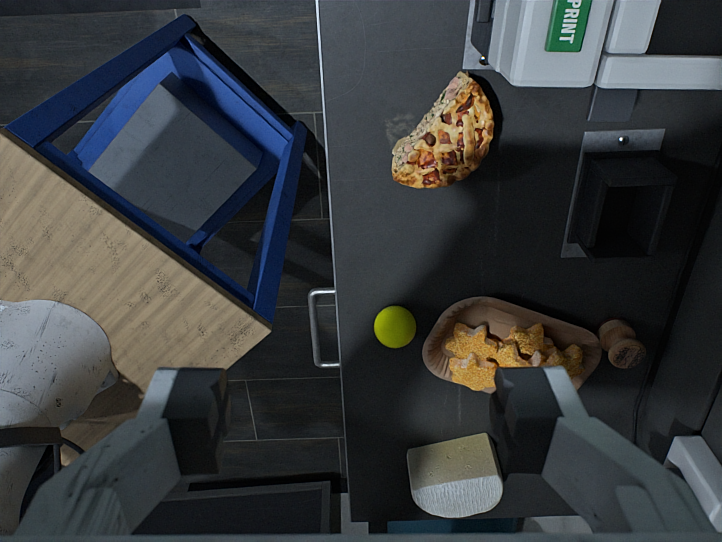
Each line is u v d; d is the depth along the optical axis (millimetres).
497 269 620
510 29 367
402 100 519
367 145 542
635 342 618
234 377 1917
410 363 693
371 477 811
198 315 727
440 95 514
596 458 106
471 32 480
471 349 648
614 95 379
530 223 589
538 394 118
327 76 506
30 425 600
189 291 706
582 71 360
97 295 708
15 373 625
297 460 2152
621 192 562
